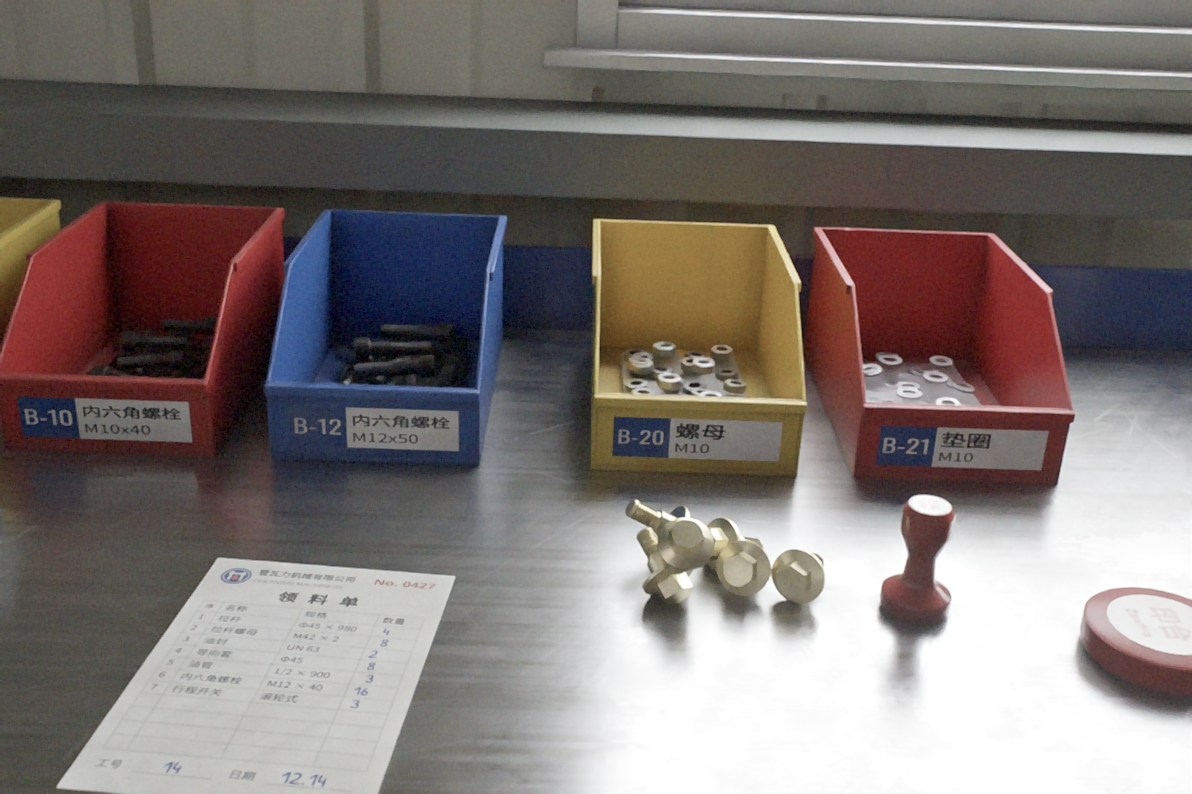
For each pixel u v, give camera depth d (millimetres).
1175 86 1217
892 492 900
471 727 644
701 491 891
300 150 1133
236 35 1254
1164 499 906
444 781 606
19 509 831
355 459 911
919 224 1333
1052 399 930
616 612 745
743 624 739
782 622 742
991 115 1288
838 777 619
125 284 1107
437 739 634
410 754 623
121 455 908
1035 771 629
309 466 903
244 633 710
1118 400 1072
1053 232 1337
